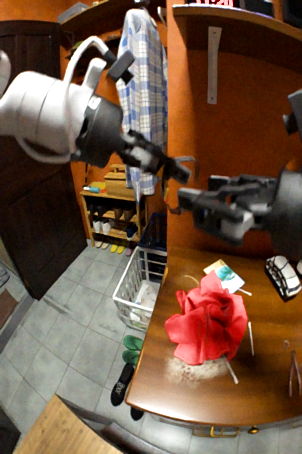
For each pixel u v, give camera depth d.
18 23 0.511
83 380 0.880
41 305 1.299
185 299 0.384
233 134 0.393
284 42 0.151
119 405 0.768
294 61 0.199
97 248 1.939
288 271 0.385
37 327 1.123
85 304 1.370
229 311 0.329
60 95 0.137
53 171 1.327
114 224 1.894
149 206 1.808
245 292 0.415
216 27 0.186
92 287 1.517
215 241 0.555
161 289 0.445
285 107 0.309
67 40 1.142
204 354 0.302
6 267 1.585
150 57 0.579
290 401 0.180
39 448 0.159
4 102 0.106
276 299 0.383
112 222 1.859
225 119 0.382
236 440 0.546
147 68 0.522
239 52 0.275
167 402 0.238
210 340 0.319
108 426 0.585
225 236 0.135
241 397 0.224
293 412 0.159
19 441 0.371
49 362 0.923
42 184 1.248
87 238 2.058
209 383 0.259
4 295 1.282
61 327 1.170
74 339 1.110
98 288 1.512
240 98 0.345
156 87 0.703
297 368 0.224
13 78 0.711
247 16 0.138
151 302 1.224
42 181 1.242
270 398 0.203
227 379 0.259
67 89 0.126
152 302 1.226
